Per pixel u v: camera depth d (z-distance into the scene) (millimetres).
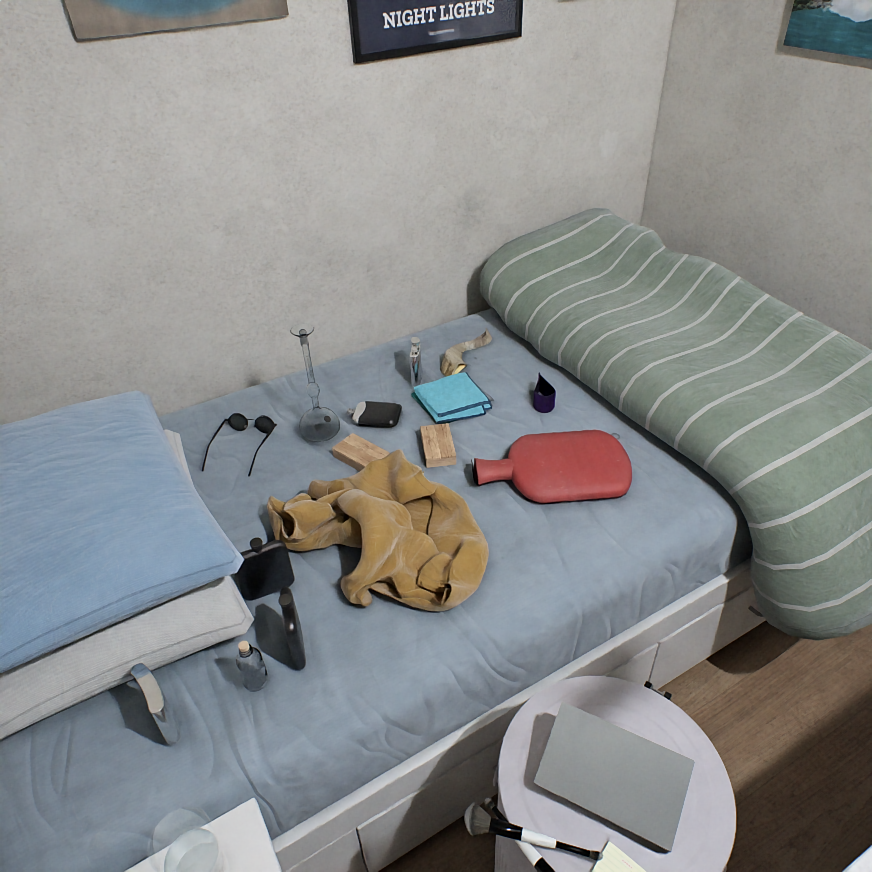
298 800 1076
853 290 1717
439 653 1138
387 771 1193
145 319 1593
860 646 1733
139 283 1543
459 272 1982
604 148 2011
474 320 1983
